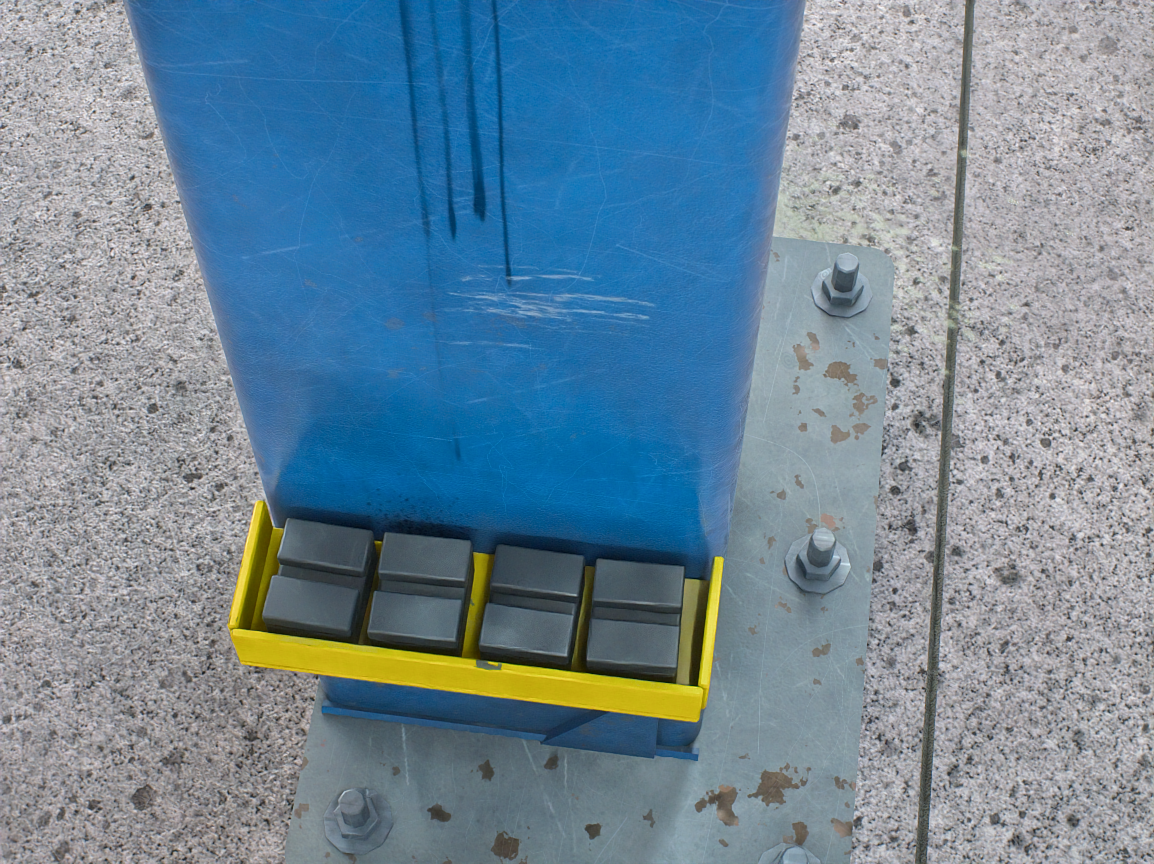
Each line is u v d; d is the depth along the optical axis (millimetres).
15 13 1786
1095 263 1660
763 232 899
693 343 970
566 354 993
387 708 1452
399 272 949
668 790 1433
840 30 1774
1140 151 1713
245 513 1556
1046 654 1500
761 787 1434
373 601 1147
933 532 1547
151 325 1634
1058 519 1552
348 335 1006
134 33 833
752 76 794
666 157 846
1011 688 1488
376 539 1207
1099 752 1465
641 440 1059
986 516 1553
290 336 1015
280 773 1459
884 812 1444
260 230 935
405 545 1163
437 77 819
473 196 888
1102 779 1455
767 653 1482
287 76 832
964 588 1525
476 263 934
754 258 913
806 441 1563
